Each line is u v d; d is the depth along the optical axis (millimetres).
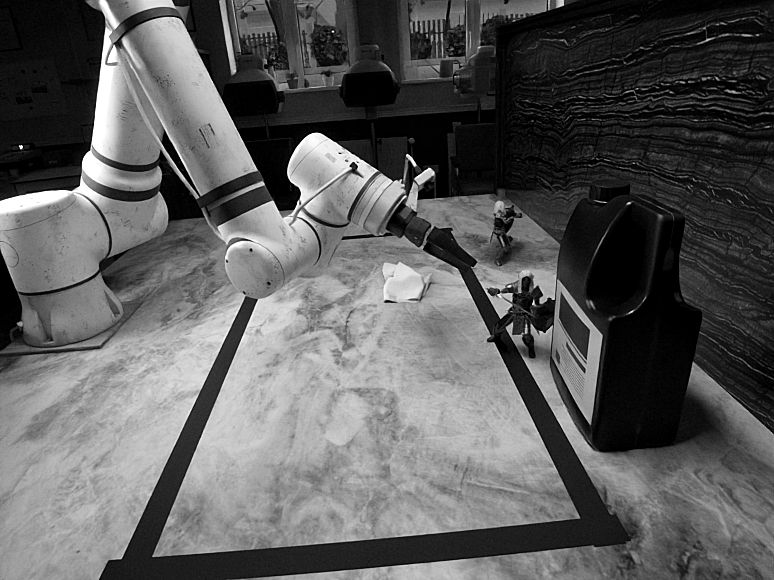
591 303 597
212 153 718
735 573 465
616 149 987
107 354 952
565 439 654
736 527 511
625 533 516
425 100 4137
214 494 608
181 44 700
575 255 641
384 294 1088
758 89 608
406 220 821
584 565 487
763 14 587
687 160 765
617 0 871
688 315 549
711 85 694
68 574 514
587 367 615
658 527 520
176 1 836
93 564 524
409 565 503
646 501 552
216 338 983
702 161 730
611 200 598
